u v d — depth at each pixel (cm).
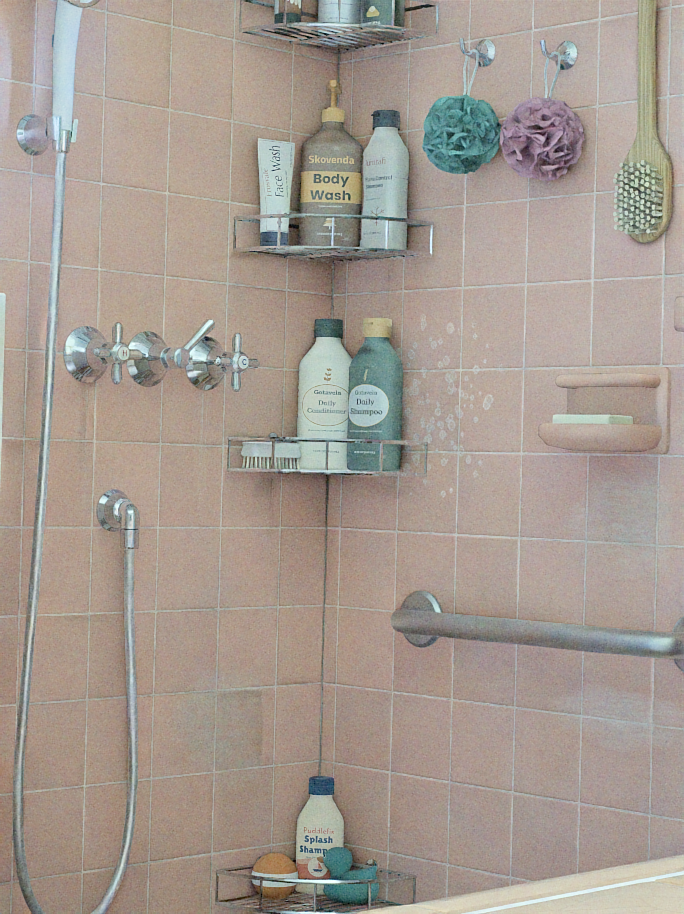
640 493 263.8
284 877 287.3
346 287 301.6
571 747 270.6
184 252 283.7
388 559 294.4
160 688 281.8
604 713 267.0
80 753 272.5
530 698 275.6
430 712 288.0
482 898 33.6
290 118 297.1
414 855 289.5
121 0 275.5
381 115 289.6
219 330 288.3
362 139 300.0
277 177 289.6
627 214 262.1
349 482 300.1
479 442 282.9
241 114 290.6
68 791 271.2
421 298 291.1
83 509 272.3
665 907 33.3
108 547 275.2
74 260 270.7
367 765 296.2
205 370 283.8
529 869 275.0
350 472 283.2
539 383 275.8
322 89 301.5
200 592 286.5
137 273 278.2
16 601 265.1
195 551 285.8
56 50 260.5
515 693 277.5
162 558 281.7
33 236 266.1
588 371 268.9
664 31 263.0
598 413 267.6
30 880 267.3
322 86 301.5
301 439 283.2
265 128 293.9
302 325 299.3
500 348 280.7
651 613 262.2
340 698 300.3
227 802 290.5
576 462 271.2
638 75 263.1
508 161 269.9
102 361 268.3
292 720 299.0
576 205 272.2
